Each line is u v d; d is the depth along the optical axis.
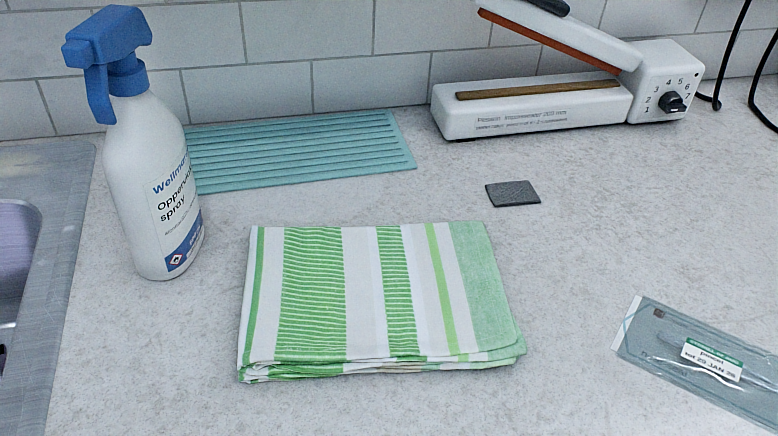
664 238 0.637
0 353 0.684
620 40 0.745
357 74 0.756
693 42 0.847
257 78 0.728
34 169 0.667
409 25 0.729
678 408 0.487
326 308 0.530
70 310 0.530
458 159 0.723
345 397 0.480
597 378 0.504
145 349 0.504
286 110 0.766
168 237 0.530
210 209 0.636
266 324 0.502
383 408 0.474
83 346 0.503
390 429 0.461
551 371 0.507
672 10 0.804
